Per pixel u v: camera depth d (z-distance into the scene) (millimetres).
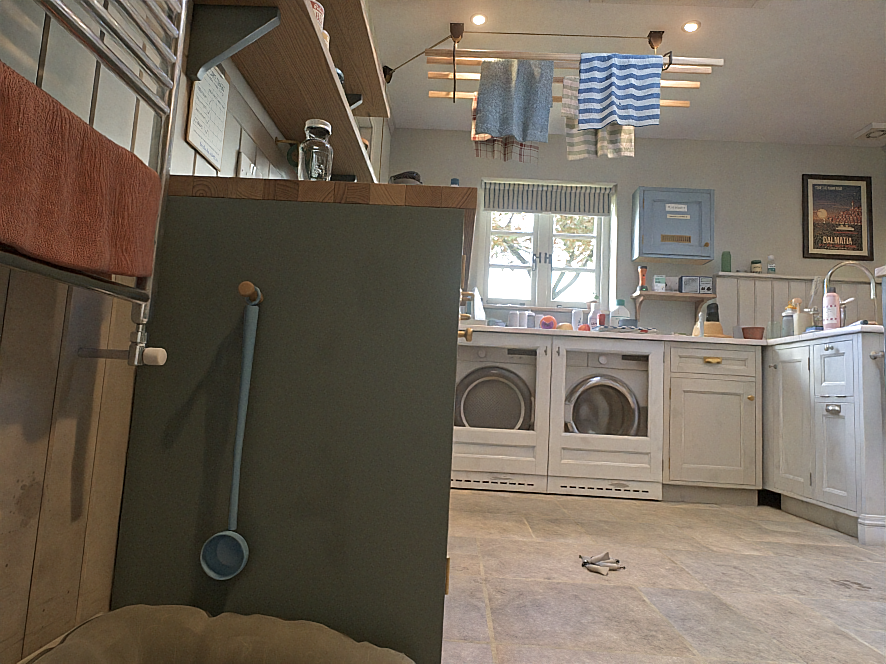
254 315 946
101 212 675
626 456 3097
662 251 3702
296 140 1705
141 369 971
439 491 936
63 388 798
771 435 3053
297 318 974
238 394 962
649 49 2964
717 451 3089
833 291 2665
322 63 1289
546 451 3103
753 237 3858
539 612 1399
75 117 642
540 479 3094
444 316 968
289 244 988
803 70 3074
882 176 3881
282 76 1353
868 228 3820
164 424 960
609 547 2055
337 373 962
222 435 955
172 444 956
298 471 946
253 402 960
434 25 2865
